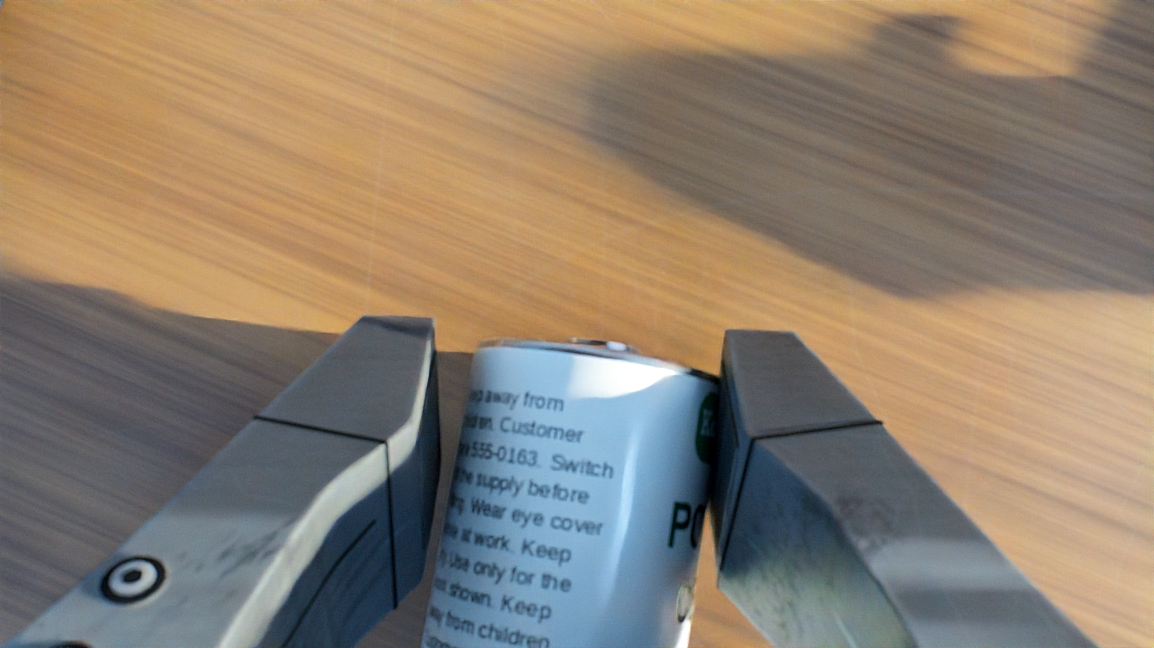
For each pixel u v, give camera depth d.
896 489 0.106
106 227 0.158
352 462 0.105
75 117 0.161
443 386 0.152
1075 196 0.153
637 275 0.154
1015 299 0.151
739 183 0.155
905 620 0.092
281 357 0.154
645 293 0.153
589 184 0.156
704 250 0.154
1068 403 0.148
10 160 0.160
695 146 0.156
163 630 0.087
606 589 0.116
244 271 0.156
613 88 0.158
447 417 0.152
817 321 0.152
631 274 0.154
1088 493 0.146
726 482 0.122
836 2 0.159
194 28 0.162
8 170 0.160
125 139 0.160
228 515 0.098
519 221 0.156
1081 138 0.154
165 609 0.088
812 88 0.157
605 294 0.153
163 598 0.089
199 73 0.161
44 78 0.162
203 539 0.095
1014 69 0.156
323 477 0.103
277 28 0.162
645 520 0.119
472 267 0.155
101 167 0.160
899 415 0.149
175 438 0.153
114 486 0.152
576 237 0.155
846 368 0.150
